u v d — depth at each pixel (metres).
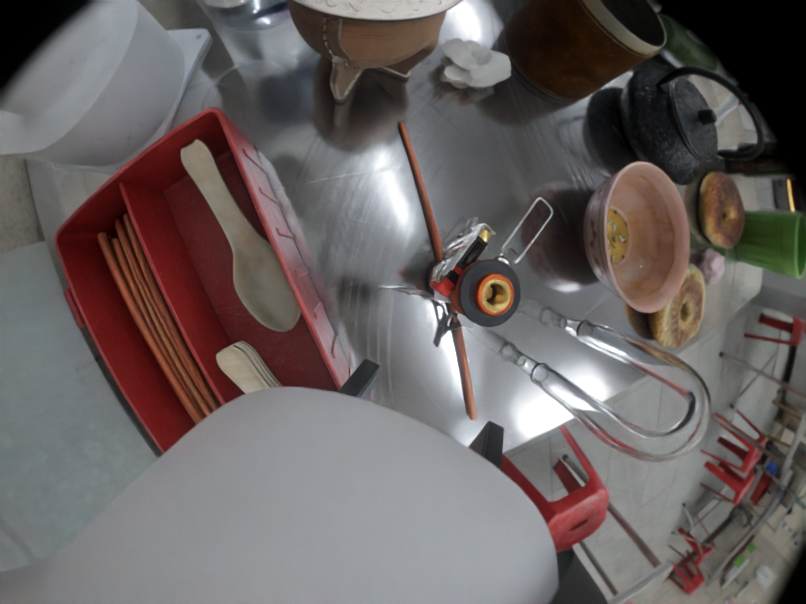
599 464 1.337
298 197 0.185
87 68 0.068
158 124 0.143
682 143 0.121
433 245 0.202
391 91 0.159
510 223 0.200
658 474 1.481
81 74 0.068
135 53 0.080
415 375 0.240
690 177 0.143
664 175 0.133
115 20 0.059
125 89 0.094
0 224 0.118
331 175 0.181
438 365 0.238
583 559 1.743
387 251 0.204
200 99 0.147
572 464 1.200
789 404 1.326
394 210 0.193
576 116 0.164
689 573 2.241
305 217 0.191
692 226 0.199
